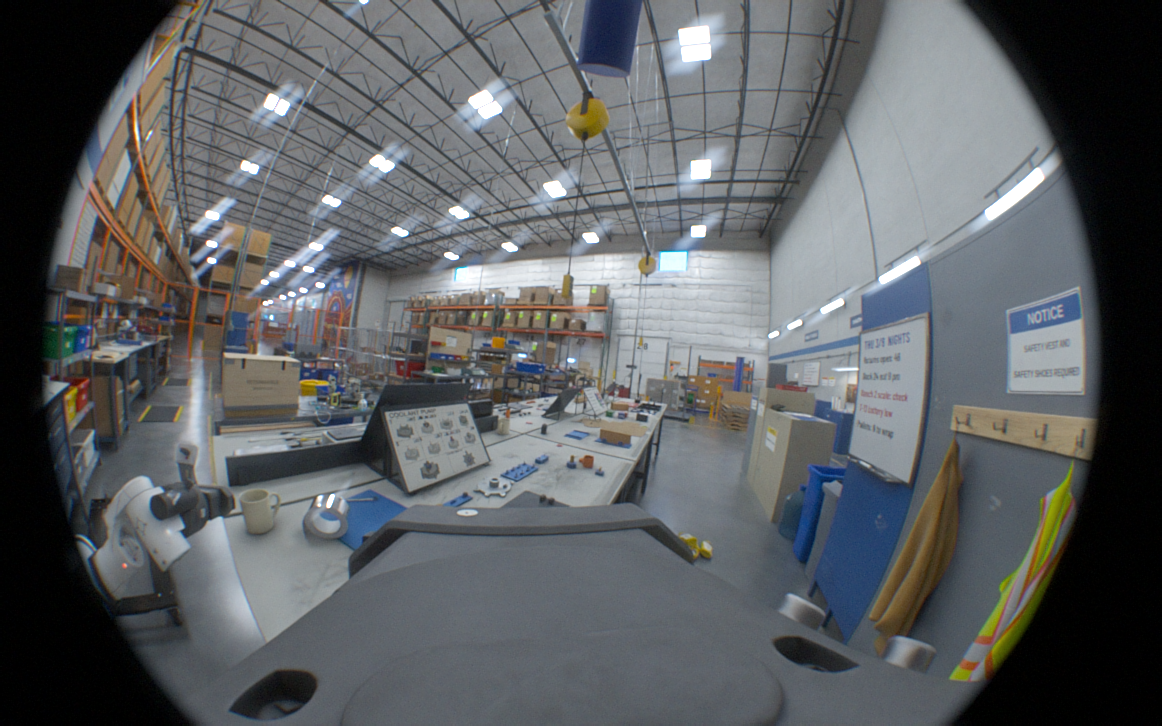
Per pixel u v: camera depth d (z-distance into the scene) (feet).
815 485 5.098
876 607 1.530
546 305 50.757
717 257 42.909
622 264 49.981
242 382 4.710
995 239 0.903
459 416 3.830
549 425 6.907
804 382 24.765
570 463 4.117
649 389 30.643
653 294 47.194
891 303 3.040
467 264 67.905
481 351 21.349
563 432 6.222
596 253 52.426
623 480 3.804
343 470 2.748
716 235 43.024
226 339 9.916
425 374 14.275
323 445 2.629
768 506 7.502
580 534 0.252
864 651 1.582
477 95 18.582
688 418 24.563
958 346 1.651
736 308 41.140
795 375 27.492
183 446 0.692
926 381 2.168
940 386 1.931
